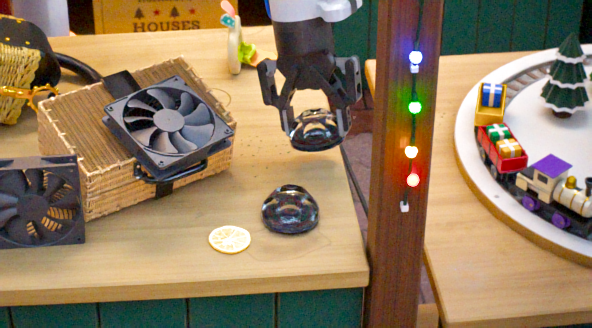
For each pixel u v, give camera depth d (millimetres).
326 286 1438
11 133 1702
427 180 1368
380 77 1323
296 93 1776
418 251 1419
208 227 1506
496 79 1954
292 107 1607
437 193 1720
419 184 1369
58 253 1467
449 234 1637
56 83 1723
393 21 1259
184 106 1524
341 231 1492
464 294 1529
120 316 1476
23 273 1435
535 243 1611
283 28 1526
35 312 1467
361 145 3174
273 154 1642
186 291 1428
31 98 1686
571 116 1852
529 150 1776
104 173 1469
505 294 1526
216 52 1887
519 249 1603
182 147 1474
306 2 1509
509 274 1559
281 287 1434
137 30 3352
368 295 1482
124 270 1437
